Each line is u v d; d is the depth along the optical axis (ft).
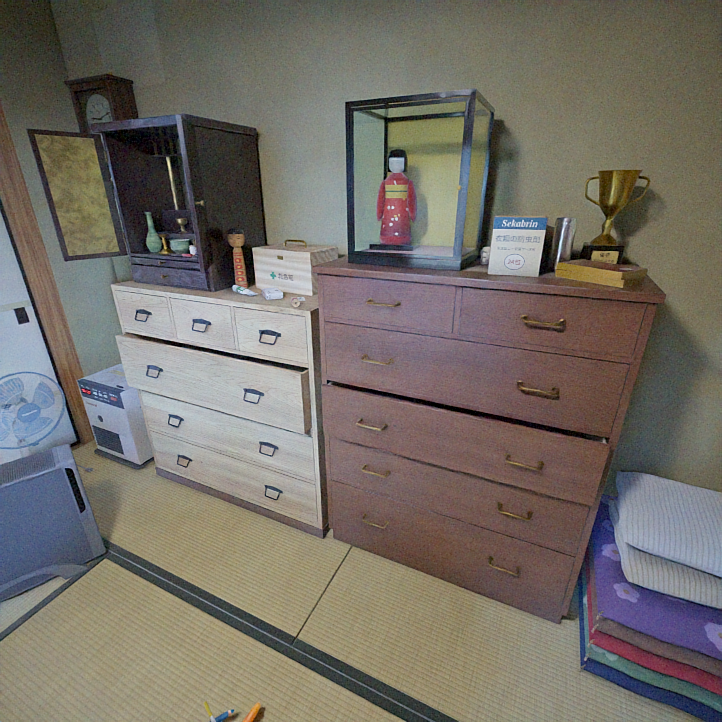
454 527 4.702
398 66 4.587
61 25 6.400
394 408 4.300
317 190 5.546
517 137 4.345
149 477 7.059
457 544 4.775
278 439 5.448
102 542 5.439
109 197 5.447
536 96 4.149
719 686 3.558
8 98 6.072
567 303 3.343
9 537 4.696
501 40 4.107
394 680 4.113
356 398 4.470
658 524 3.814
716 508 3.987
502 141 4.416
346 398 4.531
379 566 5.365
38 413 6.116
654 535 3.755
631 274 3.226
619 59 3.784
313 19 4.792
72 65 6.593
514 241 3.574
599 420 3.569
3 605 4.877
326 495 5.669
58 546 5.077
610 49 3.785
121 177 5.469
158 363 5.705
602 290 3.166
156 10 5.612
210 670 4.205
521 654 4.339
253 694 4.003
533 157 4.347
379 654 4.345
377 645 4.431
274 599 4.936
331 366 4.629
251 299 4.970
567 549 4.168
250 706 3.910
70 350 7.472
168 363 5.608
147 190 5.837
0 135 6.059
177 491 6.726
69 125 6.855
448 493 4.563
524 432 3.768
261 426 5.501
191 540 5.777
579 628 4.492
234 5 5.129
